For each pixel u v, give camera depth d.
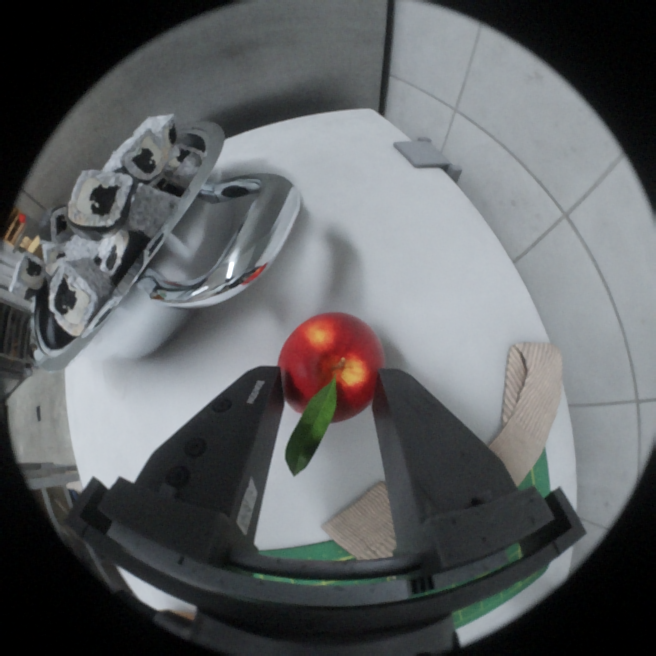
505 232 0.265
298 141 0.239
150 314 0.119
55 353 0.077
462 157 0.270
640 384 0.084
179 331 0.162
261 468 0.066
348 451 0.142
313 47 0.196
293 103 0.317
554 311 0.219
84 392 0.155
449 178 0.213
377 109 0.370
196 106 0.242
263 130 0.257
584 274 0.153
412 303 0.169
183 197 0.095
